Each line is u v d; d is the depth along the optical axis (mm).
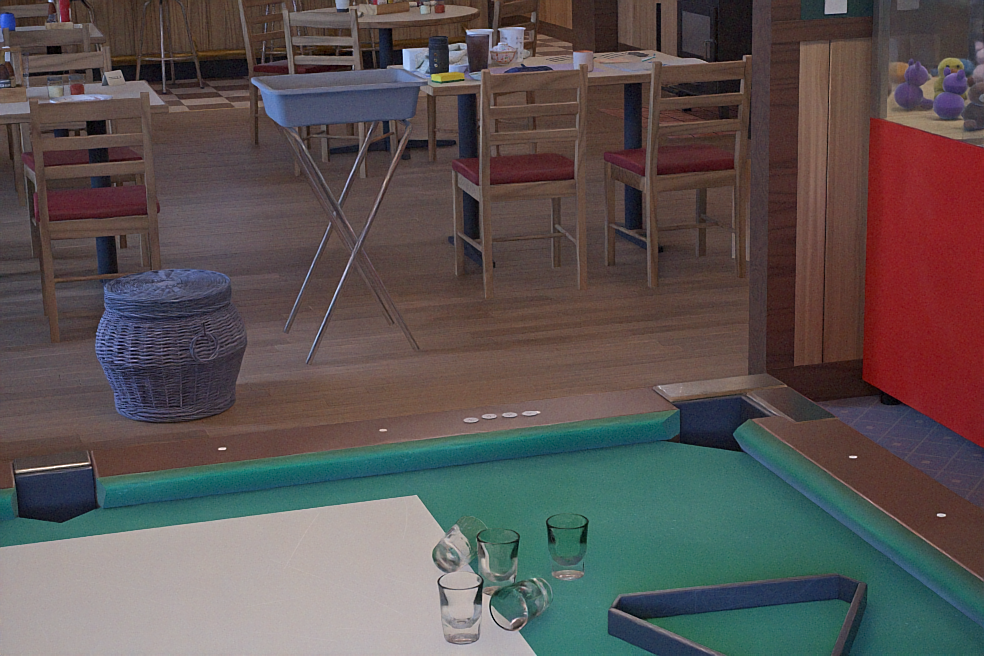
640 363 5938
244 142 10536
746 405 2902
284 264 7461
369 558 2391
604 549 2403
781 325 5395
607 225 7244
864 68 5272
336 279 7182
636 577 2310
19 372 6016
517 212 8375
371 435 2761
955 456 4986
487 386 5731
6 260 7665
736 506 2544
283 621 2204
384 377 5856
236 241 7915
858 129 5314
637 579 2304
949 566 2218
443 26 13907
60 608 2258
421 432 2769
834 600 2226
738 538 2429
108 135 6224
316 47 13042
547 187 6806
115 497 2582
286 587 2304
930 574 2202
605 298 6782
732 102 6836
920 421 5287
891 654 2076
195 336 5354
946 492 2464
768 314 5374
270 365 6023
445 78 7021
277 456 2680
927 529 2336
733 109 11271
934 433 5179
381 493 2630
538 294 6868
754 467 2698
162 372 5363
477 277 7157
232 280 7212
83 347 6298
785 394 2903
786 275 5359
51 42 8645
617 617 2128
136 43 13279
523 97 12069
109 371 5464
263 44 12904
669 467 2707
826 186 5332
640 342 6185
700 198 7342
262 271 7349
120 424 5448
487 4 13964
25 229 8279
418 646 2126
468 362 6000
